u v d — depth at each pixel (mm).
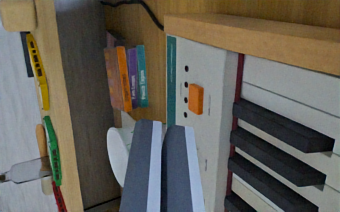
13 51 610
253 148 231
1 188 680
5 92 625
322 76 182
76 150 746
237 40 213
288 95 207
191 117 292
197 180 81
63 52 660
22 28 377
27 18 371
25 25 376
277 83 213
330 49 162
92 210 823
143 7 483
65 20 643
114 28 618
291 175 203
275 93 219
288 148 215
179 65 293
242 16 295
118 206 812
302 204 207
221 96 245
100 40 694
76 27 658
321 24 226
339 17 213
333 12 216
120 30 591
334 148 184
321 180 201
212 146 270
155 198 72
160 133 97
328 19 220
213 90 253
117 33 601
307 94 193
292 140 196
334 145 184
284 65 205
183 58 285
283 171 208
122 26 578
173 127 102
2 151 657
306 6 234
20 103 646
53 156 448
